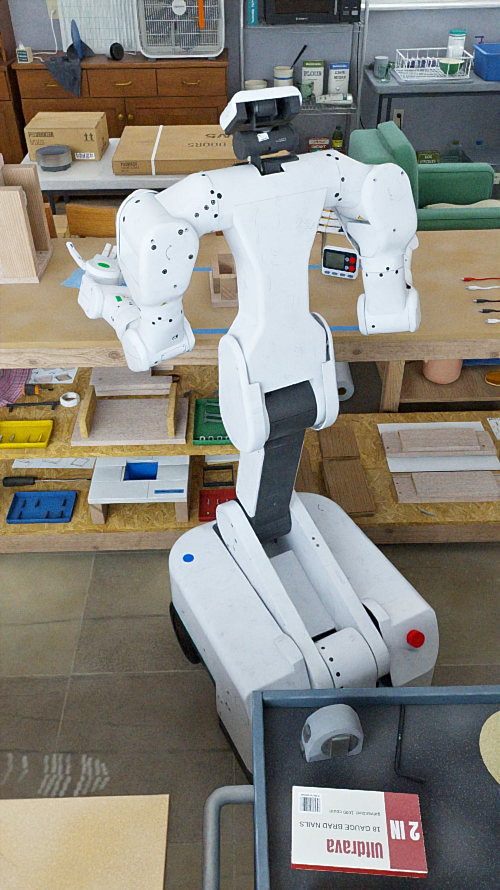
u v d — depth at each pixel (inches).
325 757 35.55
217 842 35.53
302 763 35.70
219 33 173.31
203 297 76.87
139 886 32.20
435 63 186.08
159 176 122.19
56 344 70.02
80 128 125.64
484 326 71.17
